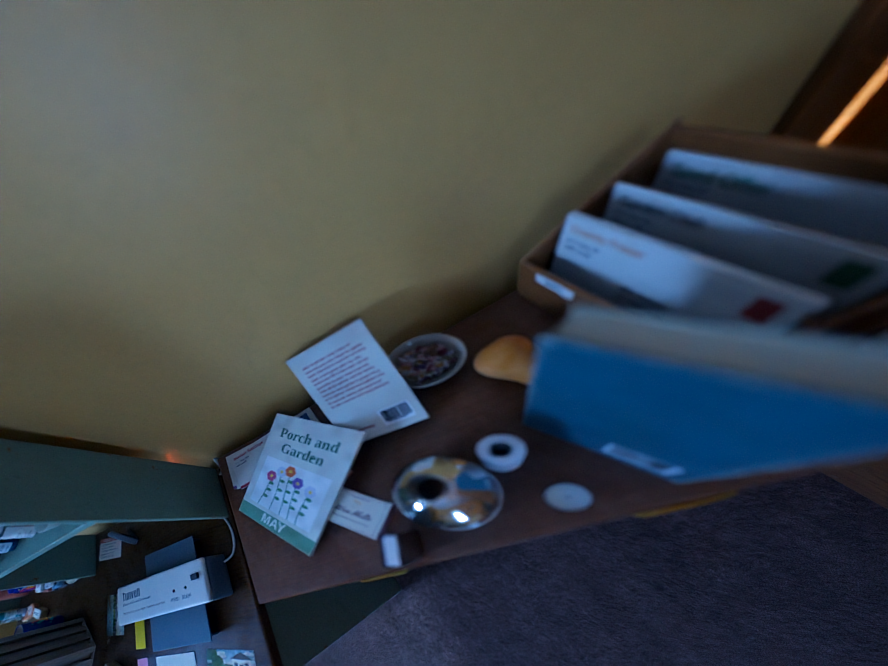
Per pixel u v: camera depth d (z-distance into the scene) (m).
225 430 0.628
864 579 0.619
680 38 0.238
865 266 0.201
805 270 0.226
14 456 0.423
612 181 0.297
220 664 0.564
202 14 0.172
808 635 0.636
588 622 0.818
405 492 0.353
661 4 0.217
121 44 0.174
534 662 0.853
